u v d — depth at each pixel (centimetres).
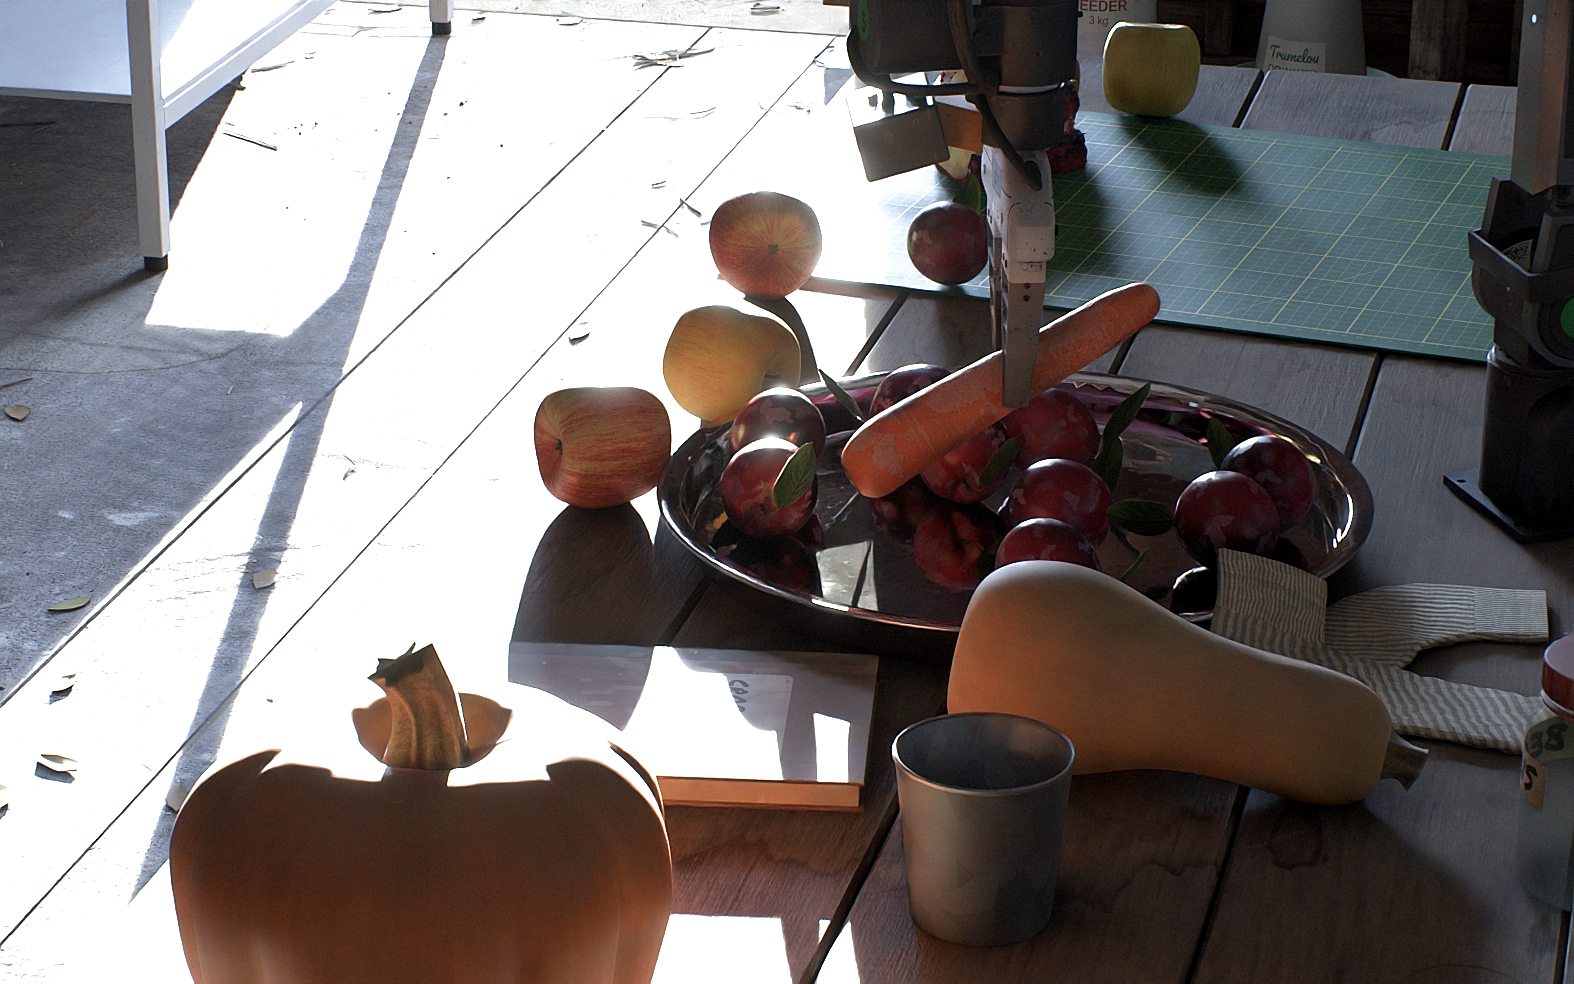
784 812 182.8
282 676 386.8
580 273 507.0
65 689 383.7
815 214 252.1
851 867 177.5
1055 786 168.3
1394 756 182.1
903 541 213.7
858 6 201.9
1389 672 196.1
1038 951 170.1
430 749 158.3
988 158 208.9
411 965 151.1
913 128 201.7
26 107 579.9
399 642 201.3
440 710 157.9
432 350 478.5
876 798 184.3
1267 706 180.8
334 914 151.0
